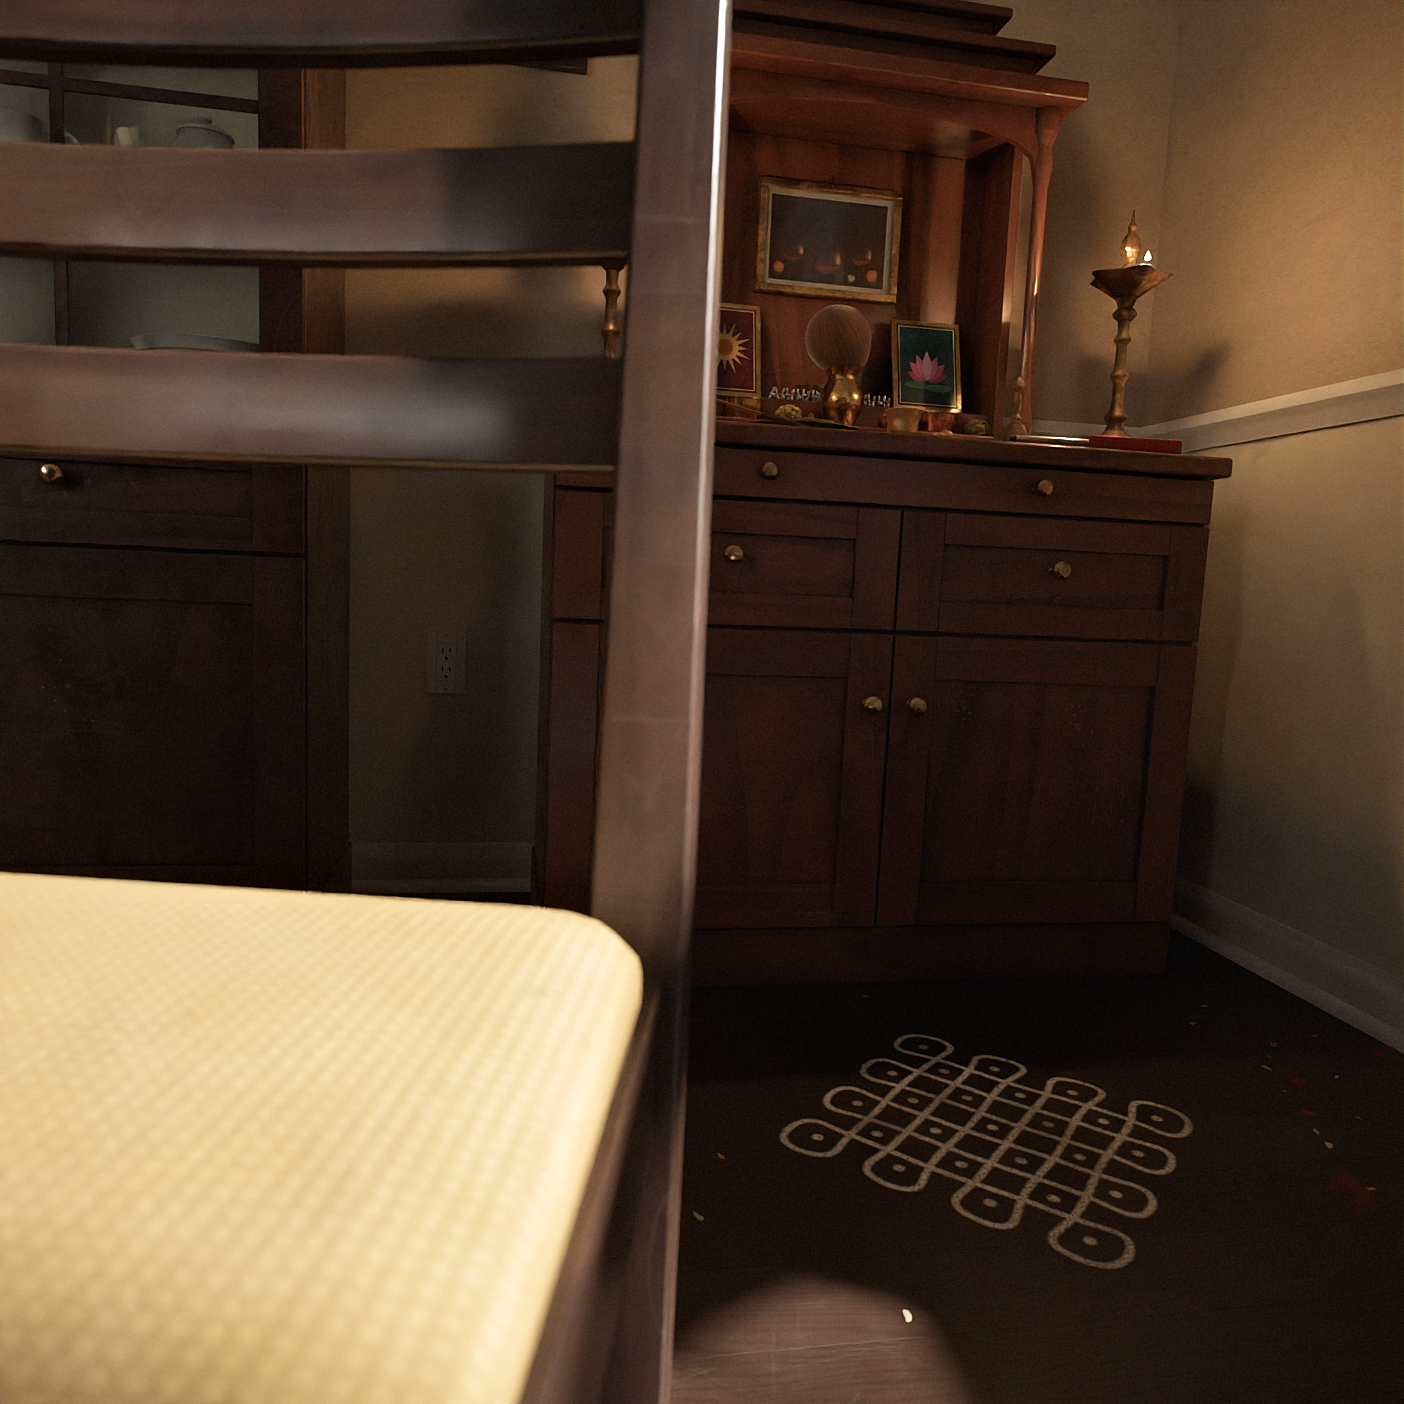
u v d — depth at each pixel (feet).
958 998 5.013
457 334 5.991
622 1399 1.468
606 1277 0.942
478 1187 0.686
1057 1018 4.829
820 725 4.922
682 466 1.318
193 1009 0.905
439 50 1.419
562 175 1.375
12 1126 0.709
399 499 6.046
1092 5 6.406
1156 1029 4.756
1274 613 5.587
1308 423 5.334
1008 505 4.924
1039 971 5.298
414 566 6.107
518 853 6.391
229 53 1.454
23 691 4.534
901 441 4.743
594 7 1.363
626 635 1.323
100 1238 0.600
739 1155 3.558
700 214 1.314
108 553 4.502
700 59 1.313
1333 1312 2.902
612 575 1.326
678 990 1.324
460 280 5.958
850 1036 4.536
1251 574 5.768
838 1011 4.796
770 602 4.779
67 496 4.469
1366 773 4.965
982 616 4.971
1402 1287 3.022
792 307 6.143
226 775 4.726
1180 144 6.476
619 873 1.326
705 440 1.322
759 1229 3.157
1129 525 5.047
